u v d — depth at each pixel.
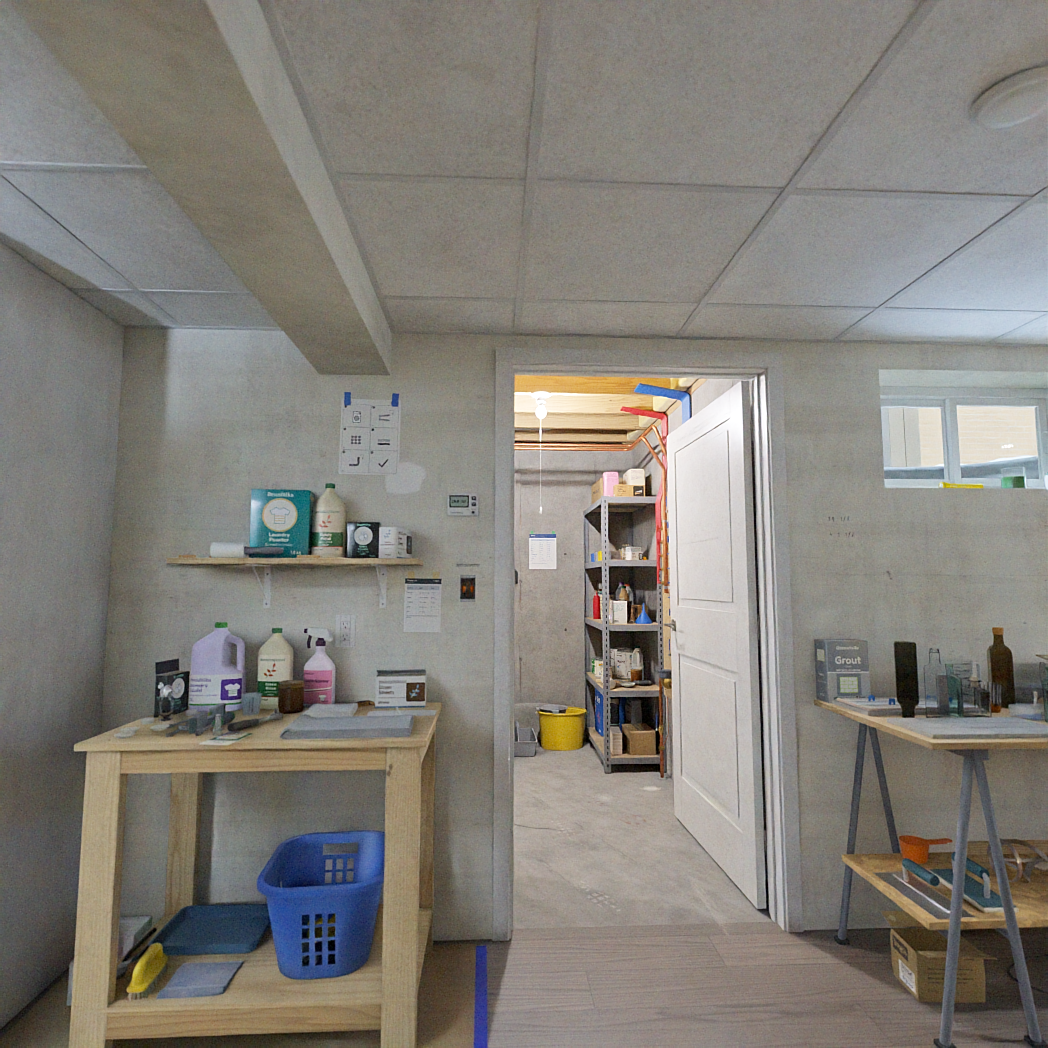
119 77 0.948
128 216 1.592
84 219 1.605
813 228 1.644
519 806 3.434
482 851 2.180
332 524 2.152
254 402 2.279
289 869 1.967
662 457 4.175
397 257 1.791
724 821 2.638
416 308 2.124
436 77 1.153
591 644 4.967
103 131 1.292
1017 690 2.153
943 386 2.627
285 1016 1.616
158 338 2.282
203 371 2.279
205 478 2.245
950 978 1.658
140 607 2.194
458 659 2.234
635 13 1.023
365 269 1.850
